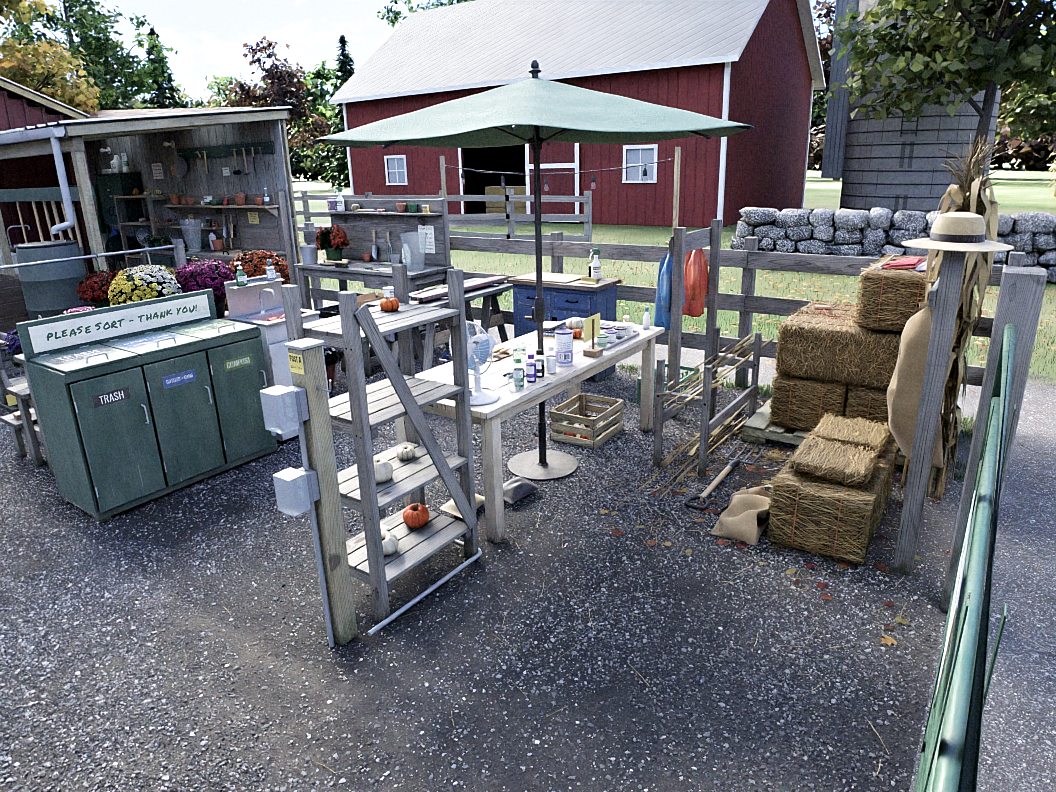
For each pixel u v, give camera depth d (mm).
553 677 2594
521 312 6253
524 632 2849
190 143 9246
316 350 2444
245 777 2182
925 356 3094
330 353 5927
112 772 2197
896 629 2772
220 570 3344
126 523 3820
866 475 3189
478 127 2805
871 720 2336
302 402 2438
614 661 2669
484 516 3809
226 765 2229
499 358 4087
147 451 3945
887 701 2416
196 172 9343
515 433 4959
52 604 3086
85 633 2894
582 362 3990
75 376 3578
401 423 3701
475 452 4660
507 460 4520
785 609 2943
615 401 4947
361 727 2379
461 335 3022
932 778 1239
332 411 2822
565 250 6402
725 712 2399
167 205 9484
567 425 4696
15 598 3143
